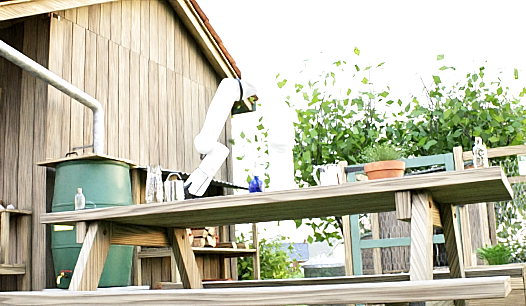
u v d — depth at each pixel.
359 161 7.057
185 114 6.190
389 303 1.398
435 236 4.228
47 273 4.180
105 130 4.996
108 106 5.069
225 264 6.445
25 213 4.264
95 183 4.030
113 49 5.222
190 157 6.176
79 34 4.830
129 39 5.454
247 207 2.038
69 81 4.661
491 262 3.807
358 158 7.029
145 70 5.631
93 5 5.034
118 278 4.023
